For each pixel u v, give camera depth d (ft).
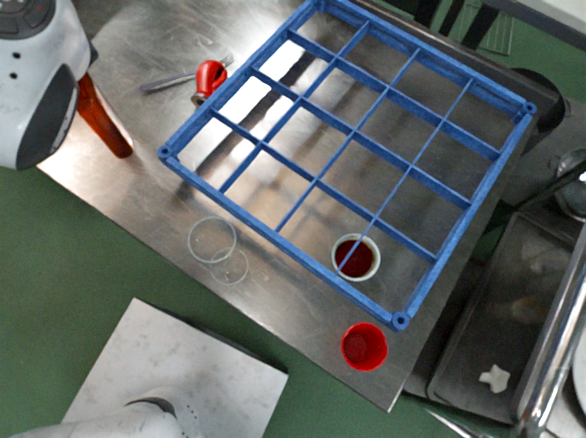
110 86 2.676
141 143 2.525
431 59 2.773
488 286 2.865
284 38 2.551
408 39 2.465
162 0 2.956
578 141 4.370
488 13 2.550
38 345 4.305
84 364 4.247
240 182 2.440
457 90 2.706
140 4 2.940
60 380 4.186
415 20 2.891
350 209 2.175
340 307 2.187
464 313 2.757
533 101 2.562
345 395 4.185
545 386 1.371
